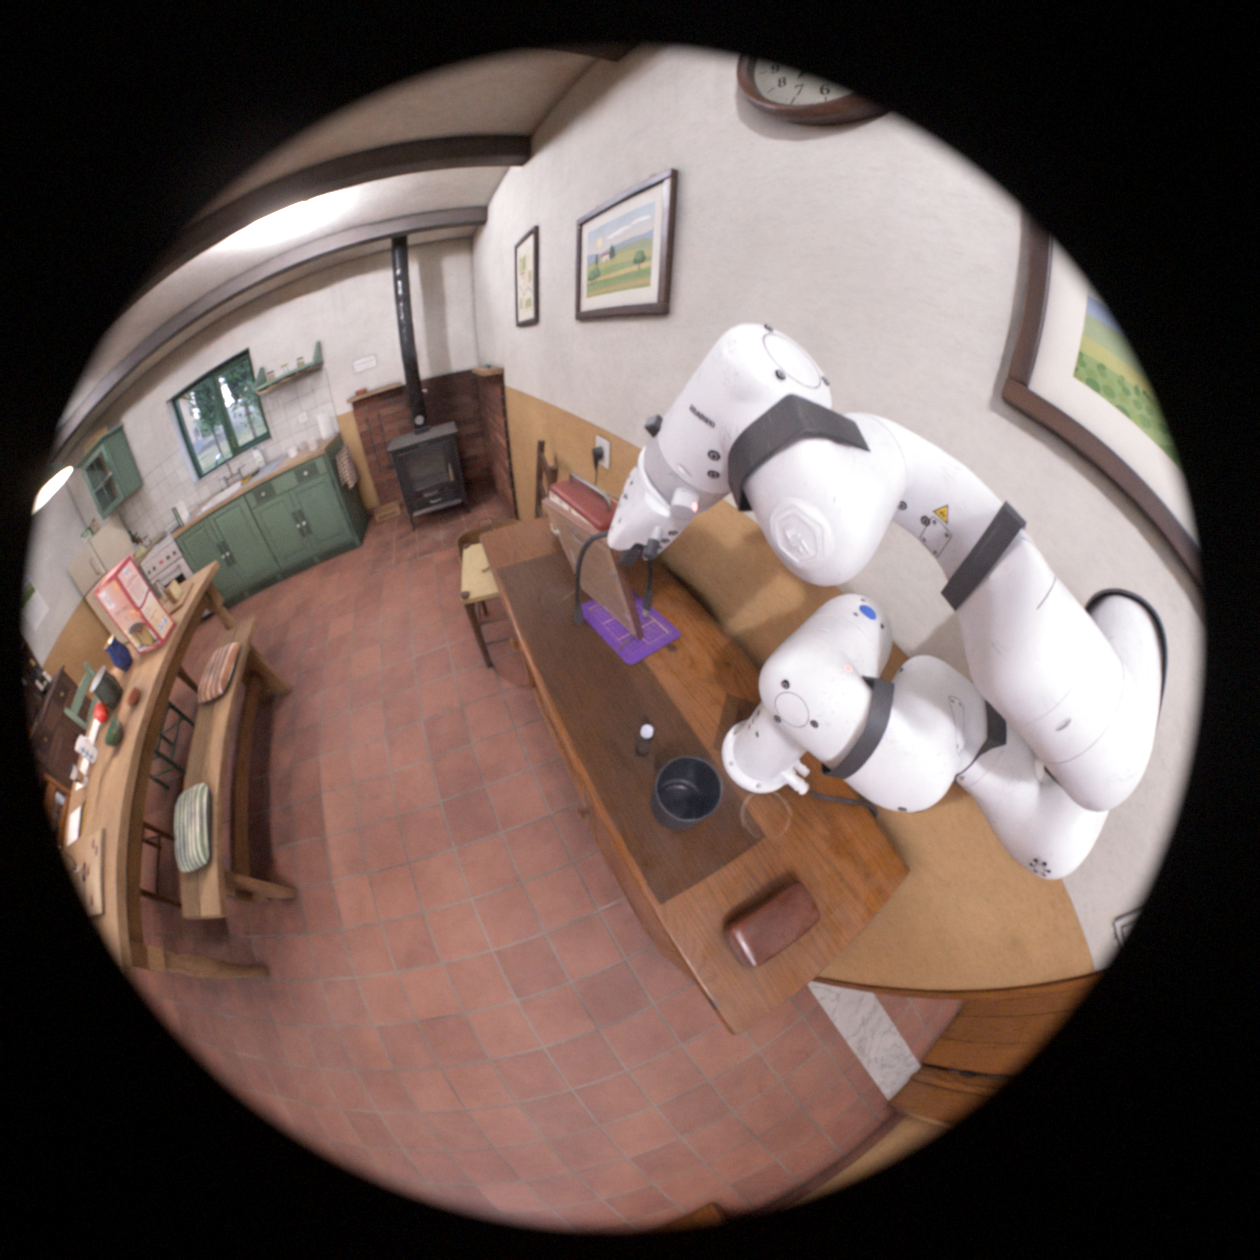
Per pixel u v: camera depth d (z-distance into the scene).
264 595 1.963
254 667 1.185
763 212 0.211
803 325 0.295
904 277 0.145
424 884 0.939
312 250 0.613
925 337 0.173
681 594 0.758
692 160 0.198
